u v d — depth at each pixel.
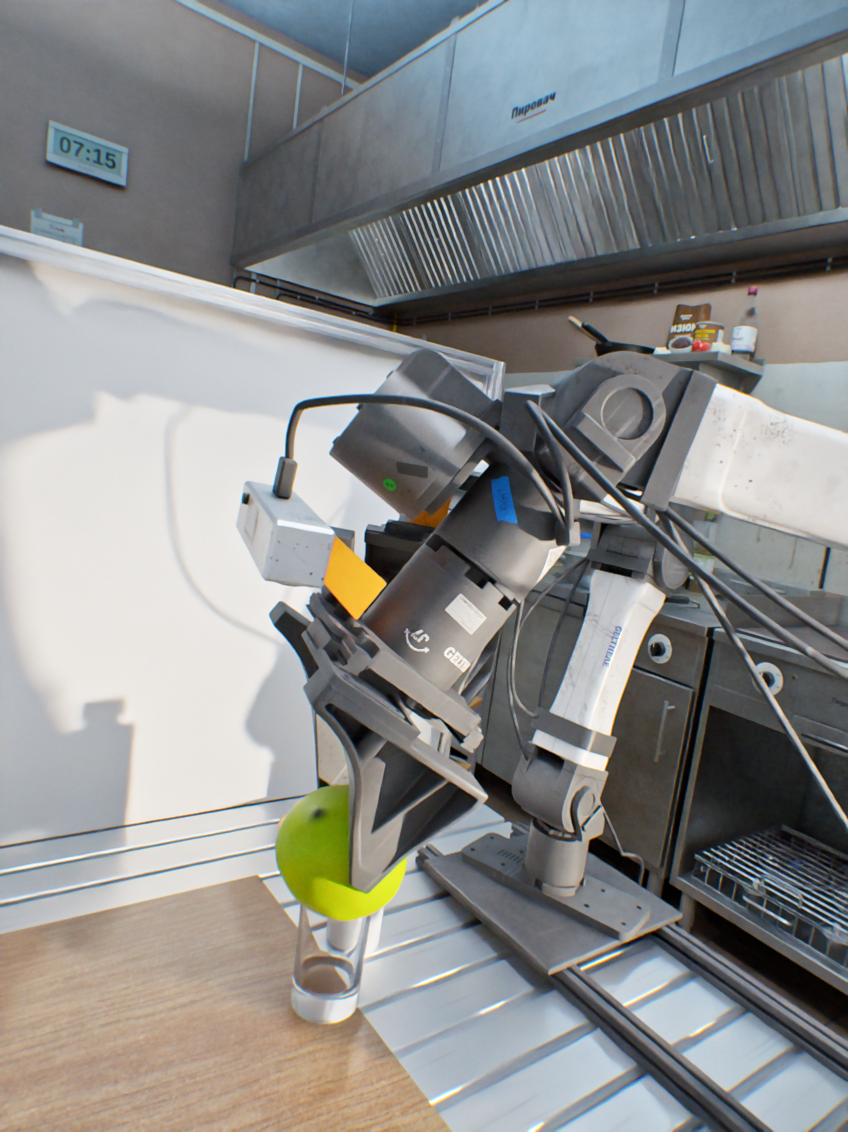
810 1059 0.622
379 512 0.962
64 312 0.709
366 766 0.334
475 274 3.591
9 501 0.711
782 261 2.558
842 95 2.051
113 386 0.747
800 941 1.738
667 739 1.986
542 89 2.005
